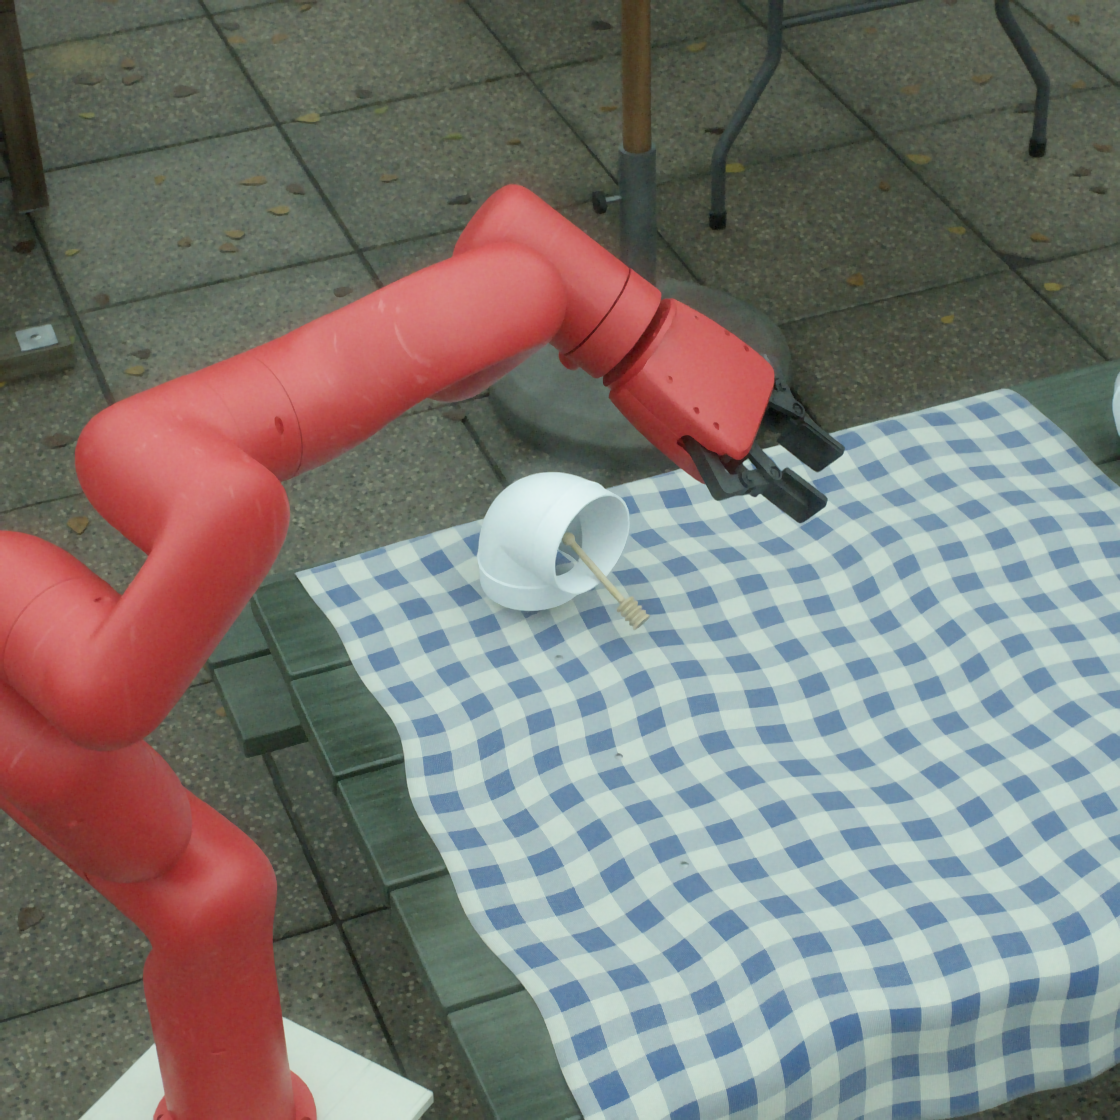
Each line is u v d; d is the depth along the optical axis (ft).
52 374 13.229
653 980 6.486
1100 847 6.822
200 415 4.948
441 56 16.002
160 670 4.803
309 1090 6.328
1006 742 7.168
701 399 5.629
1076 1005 6.518
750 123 15.188
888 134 15.054
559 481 7.416
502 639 7.592
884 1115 6.504
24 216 14.543
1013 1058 6.577
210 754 10.849
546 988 6.476
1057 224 14.159
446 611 7.701
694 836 6.902
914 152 14.856
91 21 16.538
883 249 13.995
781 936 6.598
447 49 16.077
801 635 7.568
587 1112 6.141
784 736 7.214
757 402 5.740
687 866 6.810
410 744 7.229
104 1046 9.562
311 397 5.087
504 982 6.502
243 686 8.962
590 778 7.097
